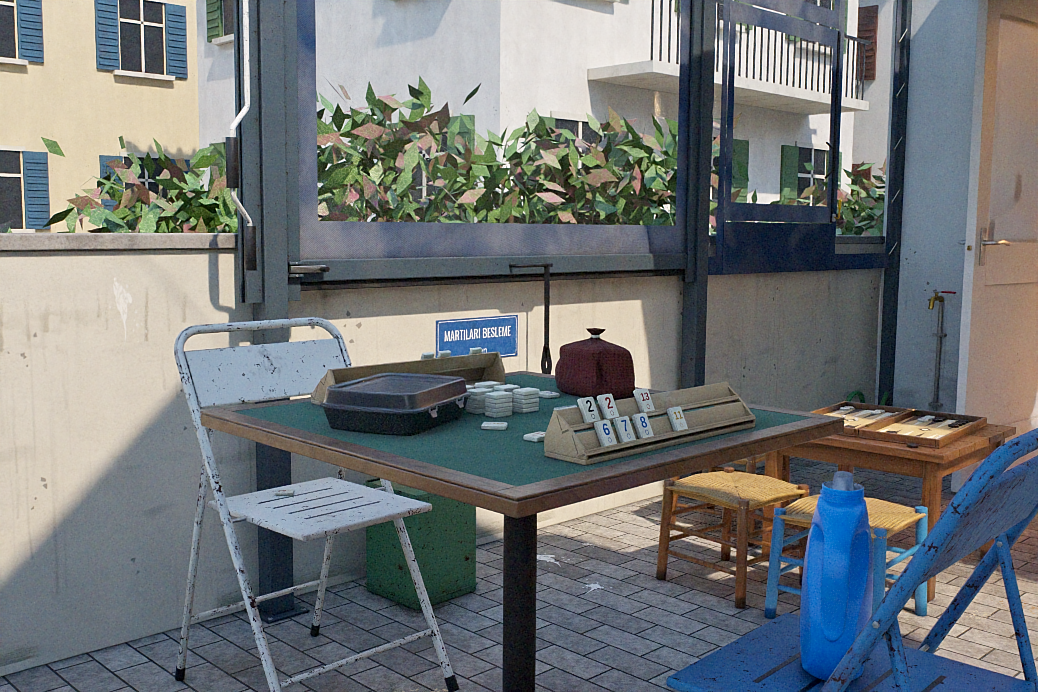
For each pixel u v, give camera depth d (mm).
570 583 3112
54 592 2494
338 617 2823
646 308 3988
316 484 2465
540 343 3596
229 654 2570
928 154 5079
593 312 3775
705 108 3963
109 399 2548
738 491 3052
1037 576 3196
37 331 2412
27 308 2392
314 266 2801
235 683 2406
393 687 2395
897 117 5126
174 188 4782
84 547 2536
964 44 4911
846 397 5164
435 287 3244
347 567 3103
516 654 1831
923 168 5102
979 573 1480
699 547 3475
